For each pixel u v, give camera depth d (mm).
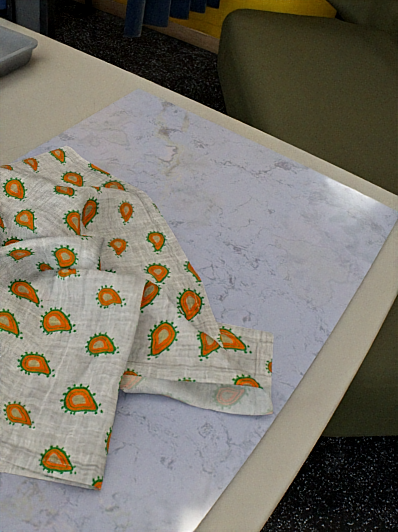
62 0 2907
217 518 300
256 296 434
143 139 601
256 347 394
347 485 985
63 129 617
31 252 411
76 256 411
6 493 307
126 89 691
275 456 331
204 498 307
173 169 561
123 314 377
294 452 333
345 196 536
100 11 2801
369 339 403
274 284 444
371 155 1069
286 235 490
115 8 2740
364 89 1282
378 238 489
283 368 381
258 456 331
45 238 409
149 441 337
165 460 327
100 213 491
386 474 998
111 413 331
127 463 325
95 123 623
